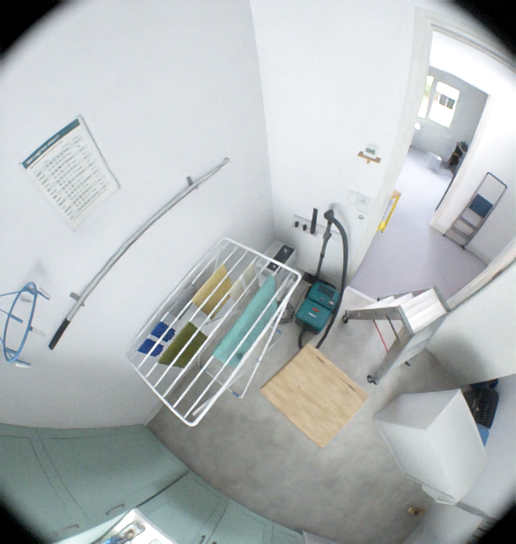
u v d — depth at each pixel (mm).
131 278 790
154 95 444
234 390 1548
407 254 2024
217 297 1221
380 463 1019
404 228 2233
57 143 285
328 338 1688
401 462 931
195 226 997
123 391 994
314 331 1631
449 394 708
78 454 512
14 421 285
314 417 785
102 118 361
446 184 2780
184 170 759
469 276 1733
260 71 695
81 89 240
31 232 335
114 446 809
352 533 641
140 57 299
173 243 923
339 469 1072
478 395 870
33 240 350
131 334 915
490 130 706
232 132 845
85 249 543
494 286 637
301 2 261
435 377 1296
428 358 1408
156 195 711
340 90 606
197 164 798
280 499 984
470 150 1084
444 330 1166
